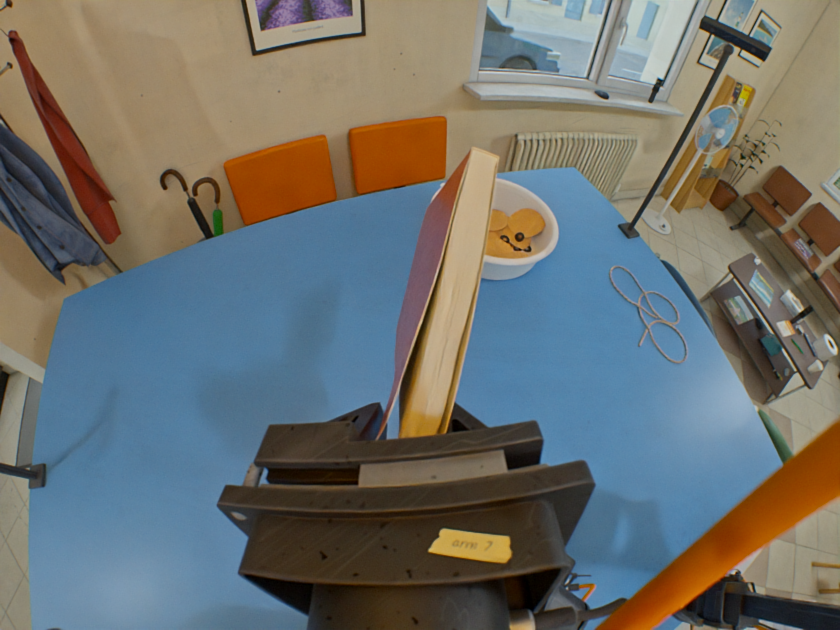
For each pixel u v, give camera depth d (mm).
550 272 794
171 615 359
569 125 1653
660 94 1539
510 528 65
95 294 734
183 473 512
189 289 745
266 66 950
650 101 1503
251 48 860
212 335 677
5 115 542
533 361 664
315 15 842
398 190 947
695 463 527
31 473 422
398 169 1472
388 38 1015
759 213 2045
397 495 75
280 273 772
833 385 1472
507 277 755
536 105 1483
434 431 116
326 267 783
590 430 583
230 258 799
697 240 2267
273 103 1090
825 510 984
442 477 81
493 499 70
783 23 1037
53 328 885
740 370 1586
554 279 783
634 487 515
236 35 804
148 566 401
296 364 649
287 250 813
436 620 52
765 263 2218
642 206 807
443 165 1531
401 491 76
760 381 1535
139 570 393
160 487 490
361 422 119
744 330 1591
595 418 596
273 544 68
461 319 107
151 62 734
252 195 1300
